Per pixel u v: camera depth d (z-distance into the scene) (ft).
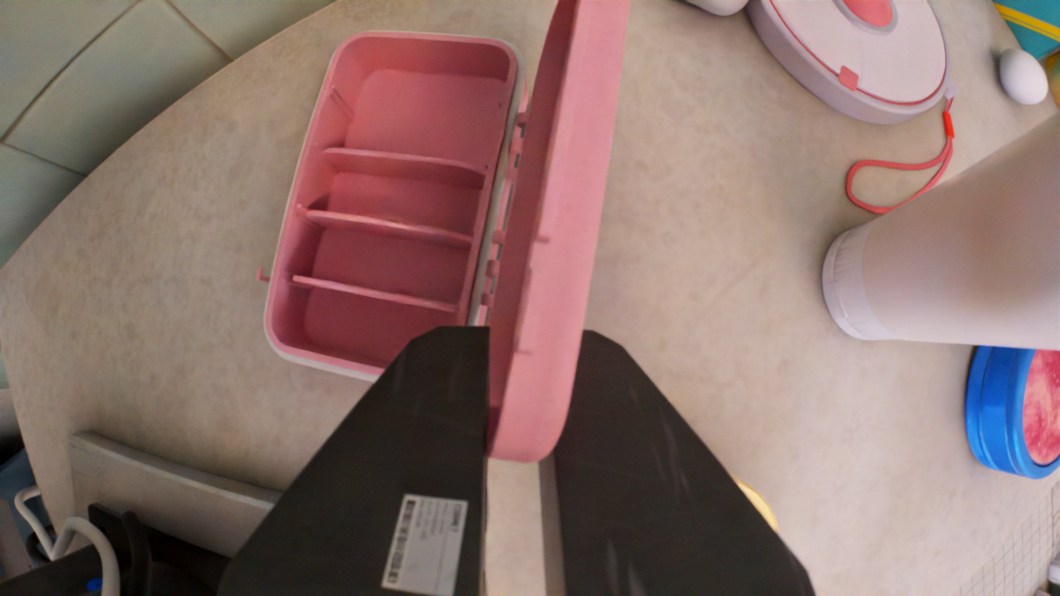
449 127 0.526
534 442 0.232
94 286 0.529
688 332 0.508
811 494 0.489
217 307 0.521
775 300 0.509
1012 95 0.502
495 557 0.492
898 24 0.483
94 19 0.393
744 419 0.499
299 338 0.485
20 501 0.488
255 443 0.507
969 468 0.481
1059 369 0.387
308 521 0.199
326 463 0.229
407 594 0.175
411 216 0.518
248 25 0.593
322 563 0.182
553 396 0.228
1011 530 0.467
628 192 0.522
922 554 0.473
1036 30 0.478
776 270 0.512
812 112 0.527
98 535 0.363
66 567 0.341
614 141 0.527
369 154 0.453
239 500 0.452
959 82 0.529
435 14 0.546
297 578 0.173
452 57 0.492
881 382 0.497
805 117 0.526
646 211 0.520
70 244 0.536
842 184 0.518
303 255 0.486
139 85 0.555
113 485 0.455
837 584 0.476
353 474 0.225
